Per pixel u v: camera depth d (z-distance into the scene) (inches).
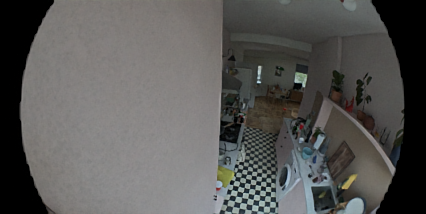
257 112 182.86
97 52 2.35
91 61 2.23
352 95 27.90
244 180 74.99
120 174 3.89
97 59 2.45
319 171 36.07
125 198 3.87
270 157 94.26
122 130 4.16
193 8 7.08
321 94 58.43
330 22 22.69
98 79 2.72
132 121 4.71
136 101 4.81
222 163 51.70
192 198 14.04
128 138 4.52
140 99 5.03
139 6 3.14
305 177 37.00
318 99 68.56
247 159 94.77
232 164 50.95
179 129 9.05
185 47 7.73
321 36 44.28
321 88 64.17
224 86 53.79
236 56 153.65
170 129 7.88
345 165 24.02
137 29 3.68
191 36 8.07
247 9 43.03
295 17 36.46
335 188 23.88
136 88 4.67
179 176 9.84
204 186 19.45
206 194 22.48
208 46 11.53
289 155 61.37
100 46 2.37
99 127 3.00
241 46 186.87
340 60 34.88
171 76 7.05
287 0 18.10
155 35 4.84
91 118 2.63
